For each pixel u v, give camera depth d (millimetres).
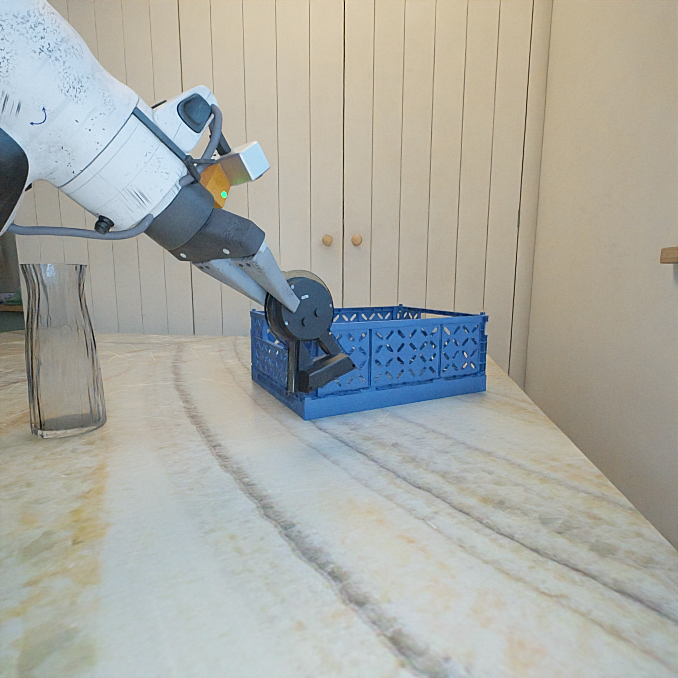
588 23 937
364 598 253
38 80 241
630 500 721
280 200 1360
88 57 265
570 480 400
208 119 336
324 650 218
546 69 1195
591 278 890
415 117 1263
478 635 227
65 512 344
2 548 298
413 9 1221
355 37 1255
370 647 220
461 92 1235
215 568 279
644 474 682
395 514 342
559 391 1049
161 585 263
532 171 1239
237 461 439
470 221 1284
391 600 252
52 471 416
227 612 242
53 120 255
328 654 216
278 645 221
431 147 1270
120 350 1086
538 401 1204
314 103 1300
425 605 248
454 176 1272
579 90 976
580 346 935
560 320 1055
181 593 257
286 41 1285
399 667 209
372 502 360
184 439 498
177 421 559
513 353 1325
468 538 311
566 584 265
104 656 214
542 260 1200
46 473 411
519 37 1192
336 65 1274
